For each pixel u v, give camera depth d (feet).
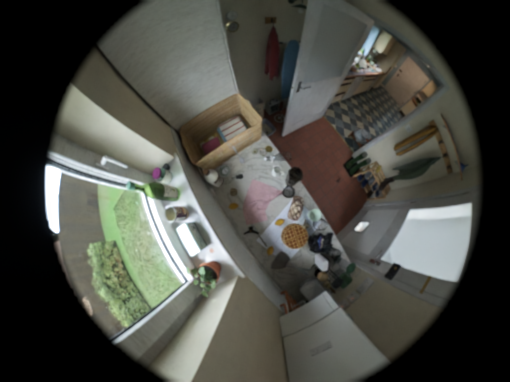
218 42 1.207
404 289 0.789
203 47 1.161
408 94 5.433
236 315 0.839
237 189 3.052
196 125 2.792
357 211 5.807
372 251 2.790
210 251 1.654
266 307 1.408
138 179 1.302
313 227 2.877
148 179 1.560
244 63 3.416
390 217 3.250
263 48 3.028
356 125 6.812
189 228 1.508
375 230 3.506
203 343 0.323
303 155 6.360
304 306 1.364
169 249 1.343
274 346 0.645
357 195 5.966
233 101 2.853
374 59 4.460
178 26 0.497
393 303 0.763
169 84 1.426
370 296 1.456
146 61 0.695
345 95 6.257
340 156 6.366
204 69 1.628
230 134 3.102
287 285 2.598
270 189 3.045
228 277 1.584
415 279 0.713
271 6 1.162
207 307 0.904
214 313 0.756
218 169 3.144
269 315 1.257
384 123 7.023
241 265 1.864
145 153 1.347
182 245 1.650
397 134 2.959
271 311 1.399
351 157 6.334
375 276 1.868
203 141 3.221
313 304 1.306
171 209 1.567
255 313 1.091
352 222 5.435
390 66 3.798
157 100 1.515
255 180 3.085
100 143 0.544
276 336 0.861
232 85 2.423
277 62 3.489
